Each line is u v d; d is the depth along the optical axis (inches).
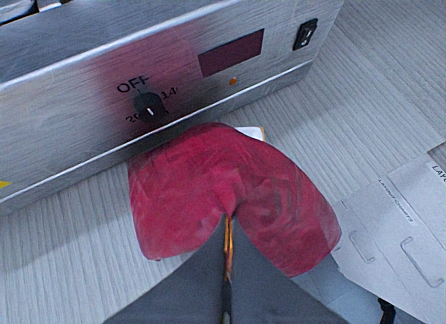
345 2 14.49
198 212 5.63
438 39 13.04
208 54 6.86
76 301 8.79
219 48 6.86
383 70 12.36
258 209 5.86
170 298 2.55
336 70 12.49
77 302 8.78
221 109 10.65
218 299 2.63
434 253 15.71
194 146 7.54
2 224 10.02
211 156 6.62
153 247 6.48
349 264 31.60
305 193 7.80
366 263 26.42
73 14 5.56
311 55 10.13
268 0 6.13
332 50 13.04
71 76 5.34
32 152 7.05
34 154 7.18
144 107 6.82
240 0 5.71
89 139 7.85
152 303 2.47
